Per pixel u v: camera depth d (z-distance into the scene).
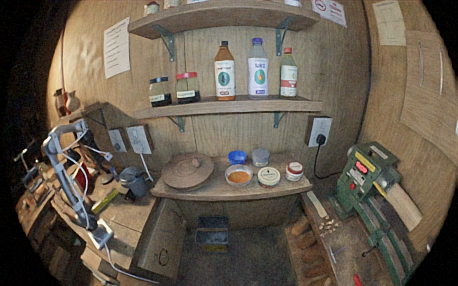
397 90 0.275
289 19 0.309
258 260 0.755
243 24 0.402
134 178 0.539
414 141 0.186
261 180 0.466
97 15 0.270
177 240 0.648
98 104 0.472
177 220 0.730
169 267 0.437
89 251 0.154
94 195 0.475
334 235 0.344
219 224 0.976
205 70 0.500
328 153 0.699
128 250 0.276
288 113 0.586
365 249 0.201
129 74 0.478
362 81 0.494
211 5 0.256
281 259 0.728
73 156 0.349
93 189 0.514
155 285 0.439
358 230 0.306
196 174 0.499
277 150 0.672
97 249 0.200
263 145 0.656
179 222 0.679
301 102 0.365
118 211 0.439
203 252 0.839
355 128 0.628
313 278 0.406
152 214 0.501
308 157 0.703
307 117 0.595
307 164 0.726
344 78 0.499
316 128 0.571
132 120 0.580
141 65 0.467
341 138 0.655
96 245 0.209
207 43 0.452
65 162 0.558
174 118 0.585
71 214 0.233
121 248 0.270
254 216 0.955
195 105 0.366
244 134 0.628
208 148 0.657
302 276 0.453
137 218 0.437
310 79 0.514
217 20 0.355
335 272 0.188
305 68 0.494
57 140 0.177
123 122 0.582
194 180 0.467
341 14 0.337
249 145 0.654
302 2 0.348
